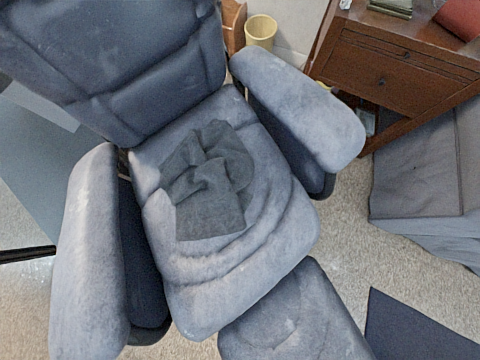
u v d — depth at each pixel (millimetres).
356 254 733
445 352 589
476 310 624
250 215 334
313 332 352
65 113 719
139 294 305
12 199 955
